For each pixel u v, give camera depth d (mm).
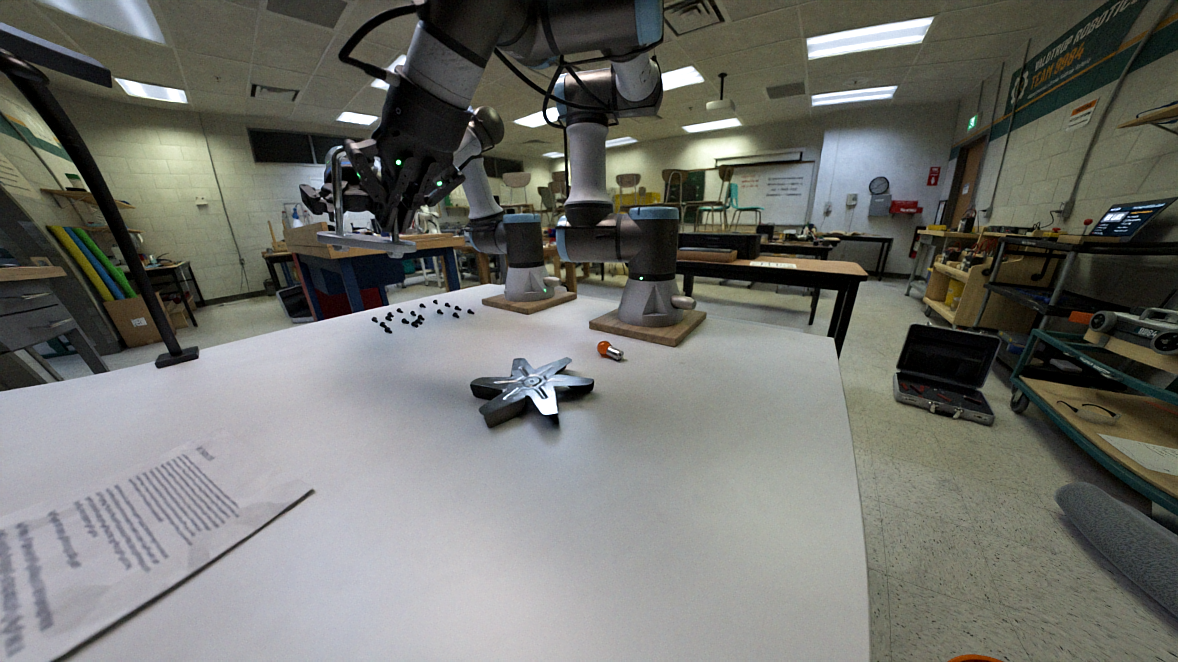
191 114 3322
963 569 672
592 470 241
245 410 305
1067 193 1713
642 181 7518
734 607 143
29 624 112
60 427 244
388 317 637
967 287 2068
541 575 163
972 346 1444
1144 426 841
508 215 663
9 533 149
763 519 193
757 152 5757
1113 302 1291
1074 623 511
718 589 153
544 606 147
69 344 2257
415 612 140
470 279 5310
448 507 206
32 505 166
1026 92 2228
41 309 848
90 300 1965
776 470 233
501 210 738
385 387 367
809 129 5250
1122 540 573
